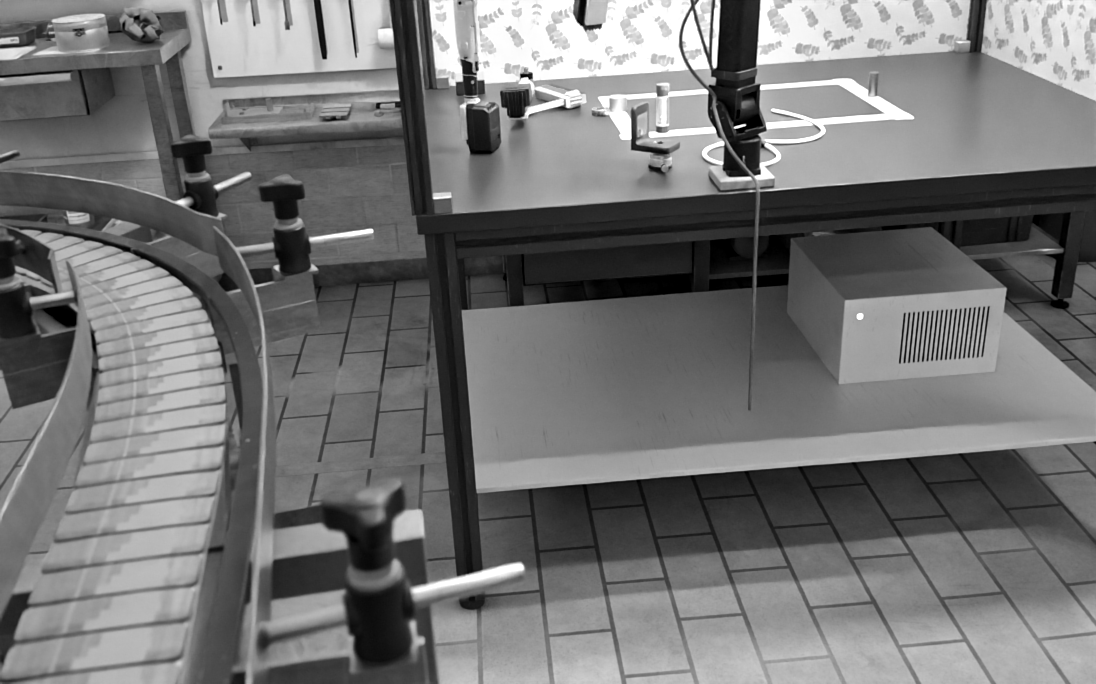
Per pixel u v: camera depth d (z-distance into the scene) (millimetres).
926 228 2646
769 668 1929
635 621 2055
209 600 797
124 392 1030
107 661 691
